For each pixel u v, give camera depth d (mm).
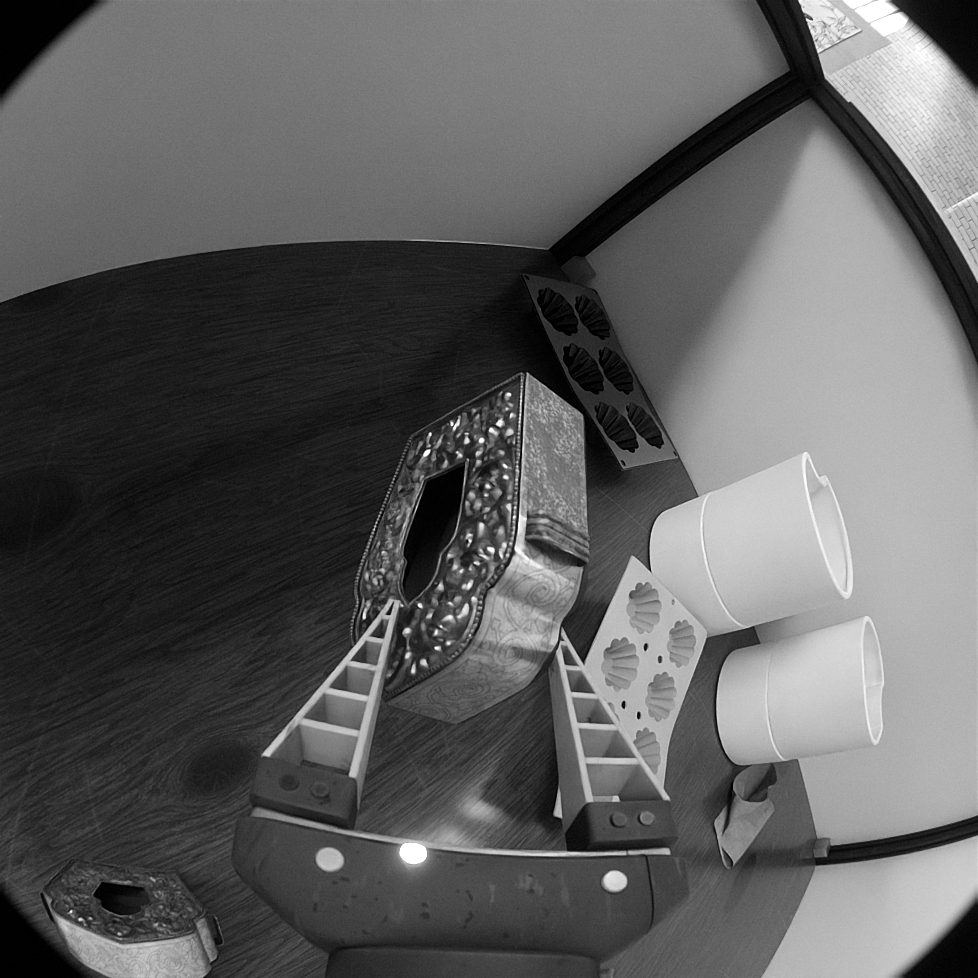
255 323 411
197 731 275
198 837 240
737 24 310
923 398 505
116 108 177
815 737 521
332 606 376
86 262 292
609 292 798
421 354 528
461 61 312
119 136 203
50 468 259
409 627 178
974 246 2534
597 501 628
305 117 304
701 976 441
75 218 240
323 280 477
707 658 675
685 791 552
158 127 222
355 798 101
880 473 586
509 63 333
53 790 182
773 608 543
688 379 760
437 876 77
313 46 231
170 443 331
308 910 64
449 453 210
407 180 460
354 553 404
